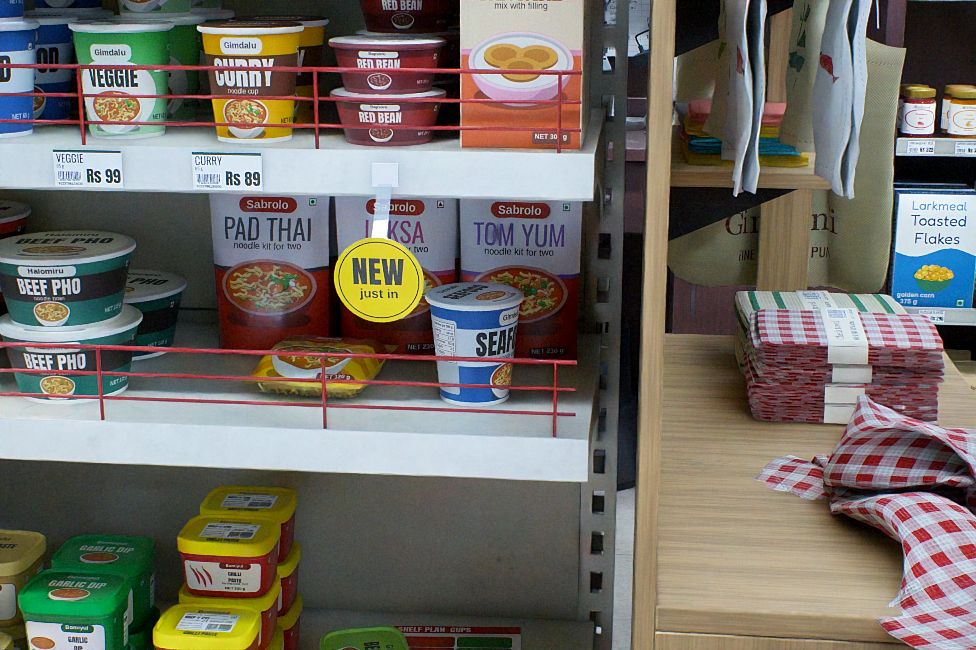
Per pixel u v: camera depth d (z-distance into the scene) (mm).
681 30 1619
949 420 1719
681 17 1616
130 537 1553
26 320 1352
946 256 3418
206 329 1631
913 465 1413
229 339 1535
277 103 1278
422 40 1258
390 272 1196
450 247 1502
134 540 1551
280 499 1585
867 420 1400
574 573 1693
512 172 1211
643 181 3409
